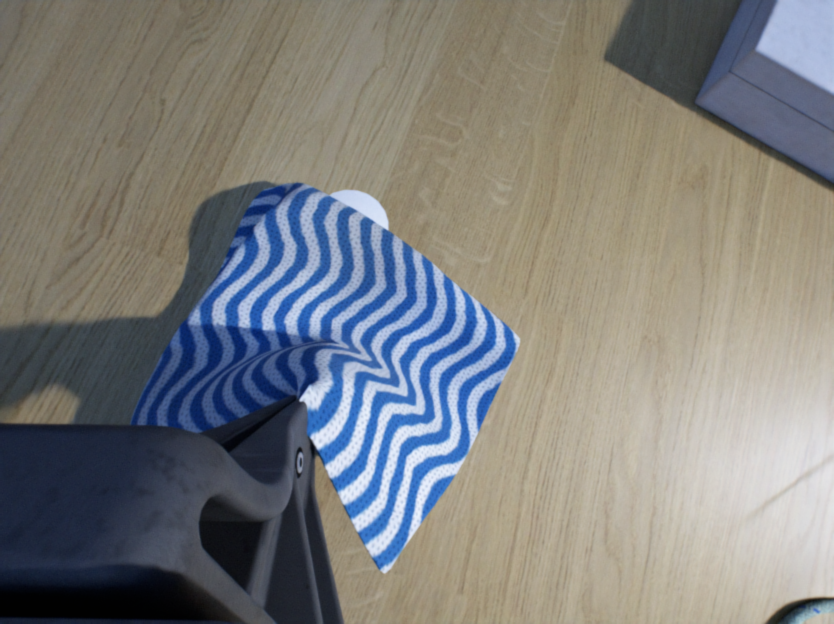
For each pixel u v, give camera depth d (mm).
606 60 261
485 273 230
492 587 203
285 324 206
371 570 199
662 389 229
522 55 255
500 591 203
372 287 215
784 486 227
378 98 241
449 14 255
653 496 219
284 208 197
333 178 230
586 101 255
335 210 204
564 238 238
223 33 237
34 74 222
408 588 199
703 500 221
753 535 221
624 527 215
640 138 254
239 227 218
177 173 221
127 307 207
